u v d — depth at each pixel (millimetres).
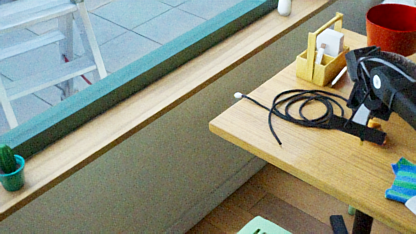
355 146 1517
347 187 1398
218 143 2230
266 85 1756
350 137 1547
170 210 2157
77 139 1738
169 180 2075
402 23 1795
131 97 1903
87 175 1734
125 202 1928
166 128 1941
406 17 1782
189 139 2070
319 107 1659
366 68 1207
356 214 1873
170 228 2186
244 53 2102
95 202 1810
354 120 1261
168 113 1917
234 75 2130
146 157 1919
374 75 1186
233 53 2105
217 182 2341
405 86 1109
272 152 1509
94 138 1739
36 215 1637
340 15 1756
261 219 1737
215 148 2228
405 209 1334
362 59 1204
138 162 1897
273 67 2324
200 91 2006
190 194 2220
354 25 2750
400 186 1384
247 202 2405
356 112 1202
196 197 2262
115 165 1814
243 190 2462
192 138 2082
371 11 1761
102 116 1825
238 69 2135
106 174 1798
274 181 2499
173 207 2164
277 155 1499
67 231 1763
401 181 1391
